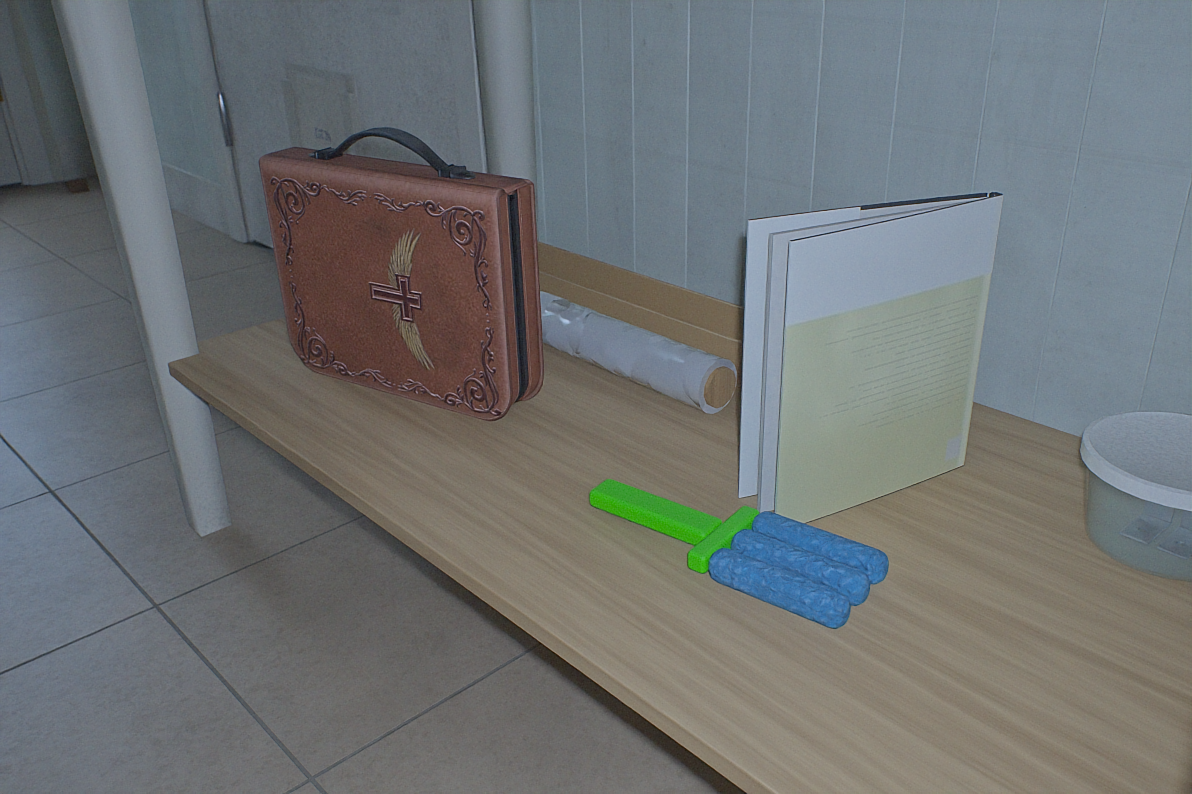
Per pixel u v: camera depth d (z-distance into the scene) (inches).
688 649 26.80
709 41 45.36
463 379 38.41
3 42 102.69
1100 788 22.48
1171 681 25.37
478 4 50.89
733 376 38.48
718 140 46.71
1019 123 36.45
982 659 26.19
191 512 48.12
